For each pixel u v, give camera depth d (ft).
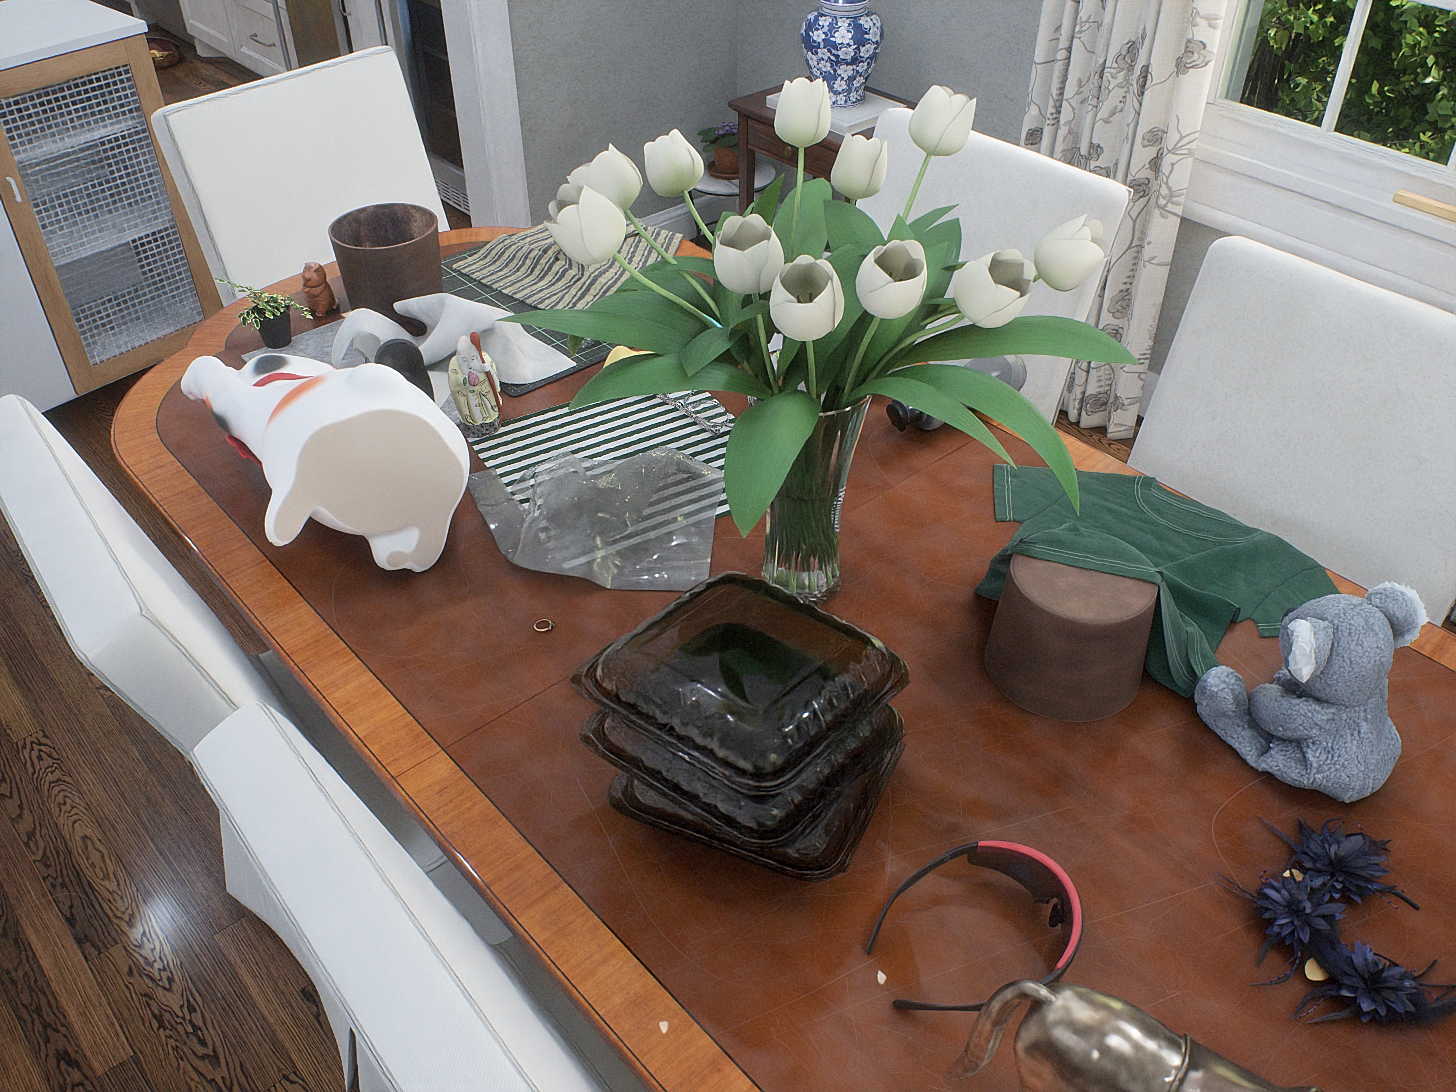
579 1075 3.283
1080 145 8.716
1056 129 8.893
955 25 9.729
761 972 3.381
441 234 7.029
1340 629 3.607
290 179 7.128
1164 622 4.068
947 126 3.726
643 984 3.354
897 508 5.010
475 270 6.624
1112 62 8.258
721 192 11.256
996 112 9.794
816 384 3.872
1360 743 3.716
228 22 15.792
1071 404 9.850
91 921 6.357
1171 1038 2.401
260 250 7.096
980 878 3.618
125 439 5.423
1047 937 3.461
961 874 3.629
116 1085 5.665
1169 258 8.764
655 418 5.527
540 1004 4.219
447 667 4.309
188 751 3.814
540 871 3.643
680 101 11.603
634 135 11.430
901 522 4.939
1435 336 4.767
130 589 3.541
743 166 10.511
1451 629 8.048
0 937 6.277
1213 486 5.534
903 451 5.325
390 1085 2.459
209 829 6.823
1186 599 4.497
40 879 6.558
